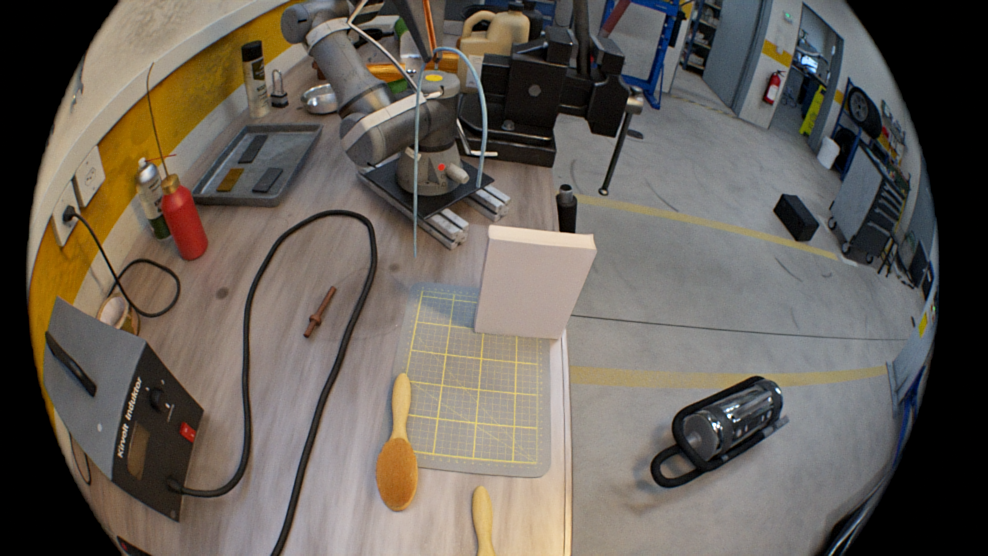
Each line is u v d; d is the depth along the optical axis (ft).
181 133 2.574
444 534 1.410
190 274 2.081
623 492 4.199
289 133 3.147
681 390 5.186
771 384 4.346
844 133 11.438
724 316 6.173
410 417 1.729
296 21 1.677
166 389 1.231
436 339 2.011
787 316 6.344
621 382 5.214
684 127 11.044
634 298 6.221
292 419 1.644
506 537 1.424
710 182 9.031
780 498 3.975
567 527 1.465
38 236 0.804
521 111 2.996
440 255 2.397
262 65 3.033
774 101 12.196
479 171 1.148
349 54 1.840
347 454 1.584
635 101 2.971
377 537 1.362
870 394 5.120
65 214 1.150
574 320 5.824
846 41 8.179
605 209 7.627
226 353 1.796
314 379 1.794
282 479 1.451
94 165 1.435
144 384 1.077
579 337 5.638
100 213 1.721
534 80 2.798
